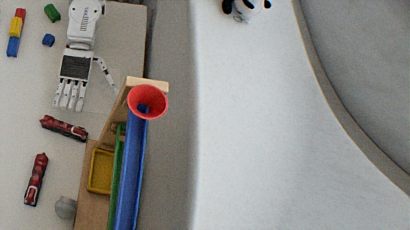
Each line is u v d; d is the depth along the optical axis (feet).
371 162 1.082
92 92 2.713
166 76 2.200
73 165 2.421
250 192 1.040
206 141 1.157
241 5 1.344
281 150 1.103
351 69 1.193
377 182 1.054
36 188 2.266
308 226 0.986
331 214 1.005
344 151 1.097
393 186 1.052
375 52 1.166
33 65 2.896
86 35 2.354
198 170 1.110
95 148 2.330
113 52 2.899
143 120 1.448
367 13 1.227
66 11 3.182
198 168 1.114
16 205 2.309
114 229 1.266
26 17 3.183
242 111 1.200
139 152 1.403
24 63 2.914
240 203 1.026
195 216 1.029
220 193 1.055
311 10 1.388
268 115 1.178
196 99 1.254
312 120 1.154
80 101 2.396
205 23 1.426
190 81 1.348
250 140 1.137
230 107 1.214
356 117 1.149
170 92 2.030
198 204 1.048
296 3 1.455
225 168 1.098
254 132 1.151
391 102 1.107
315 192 1.032
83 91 2.439
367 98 1.142
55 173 2.402
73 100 2.407
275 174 1.062
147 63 2.984
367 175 1.063
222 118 1.195
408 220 1.013
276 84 1.243
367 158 1.088
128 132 1.395
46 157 2.366
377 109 1.121
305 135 1.126
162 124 2.090
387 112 1.107
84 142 2.494
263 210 1.006
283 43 1.344
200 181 1.087
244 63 1.307
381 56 1.153
